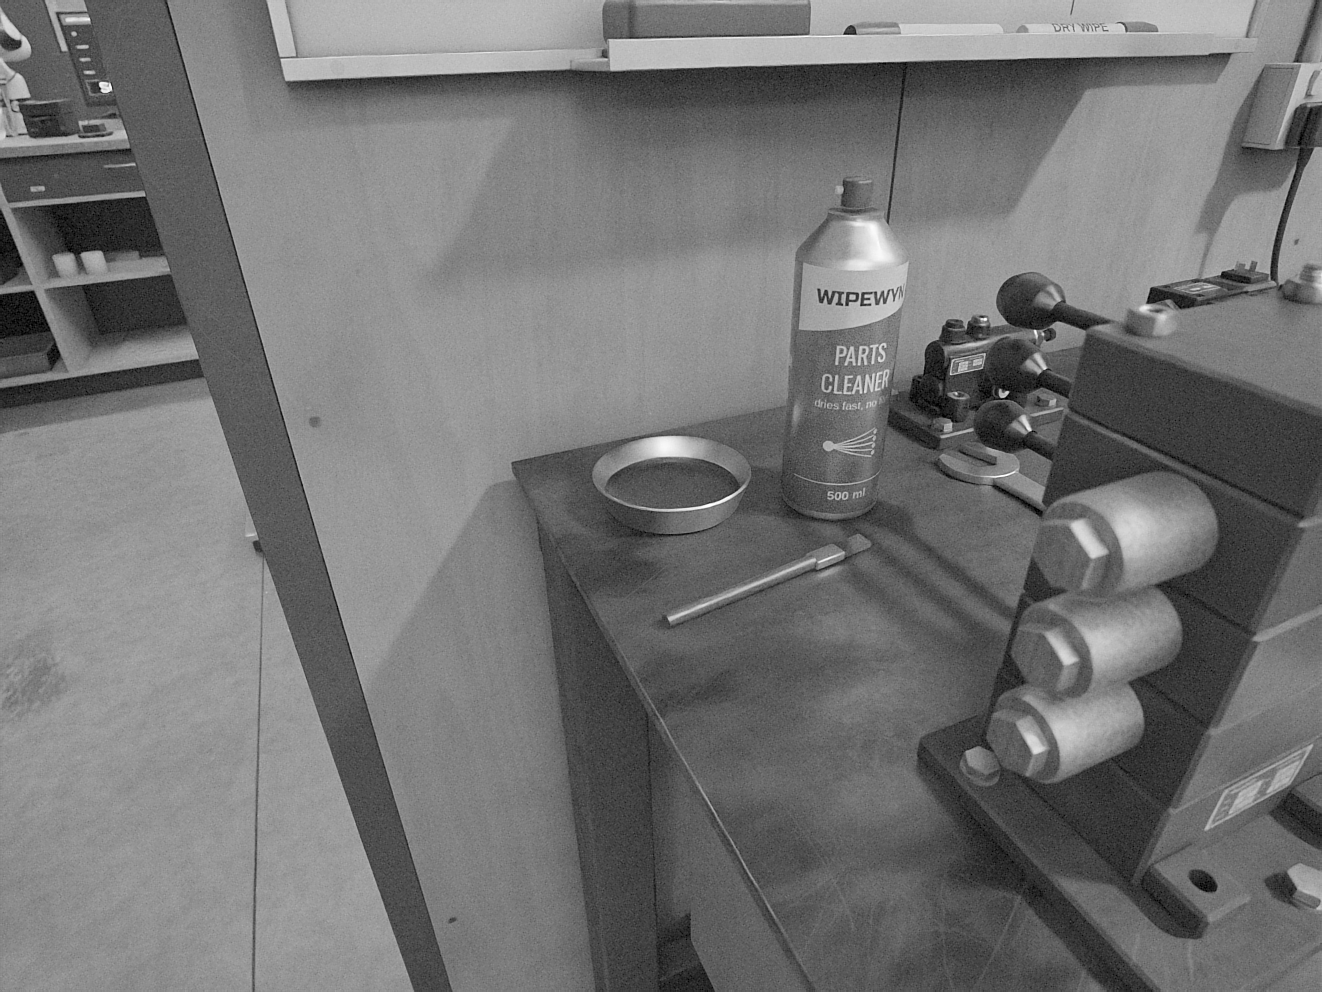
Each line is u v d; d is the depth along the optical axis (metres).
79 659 1.762
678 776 0.894
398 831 0.762
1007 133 0.672
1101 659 0.229
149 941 1.190
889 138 0.629
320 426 0.554
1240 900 0.262
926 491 0.554
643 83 0.534
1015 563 0.476
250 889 1.264
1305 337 0.237
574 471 0.592
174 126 0.443
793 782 0.339
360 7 0.441
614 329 0.610
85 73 2.949
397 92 0.479
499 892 0.863
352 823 1.372
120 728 1.576
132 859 1.315
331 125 0.473
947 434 0.606
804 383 0.483
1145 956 0.258
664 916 1.017
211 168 0.460
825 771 0.343
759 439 0.632
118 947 1.182
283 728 1.570
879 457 0.510
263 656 1.760
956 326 0.608
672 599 0.453
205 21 0.427
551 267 0.568
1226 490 0.218
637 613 0.442
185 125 0.445
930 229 0.686
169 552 2.139
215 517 2.297
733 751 0.354
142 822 1.379
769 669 0.400
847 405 0.476
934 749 0.337
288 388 0.533
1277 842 0.293
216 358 0.508
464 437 0.601
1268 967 0.253
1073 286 0.788
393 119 0.485
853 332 0.453
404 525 0.615
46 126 2.893
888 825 0.319
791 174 0.609
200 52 0.432
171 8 0.418
